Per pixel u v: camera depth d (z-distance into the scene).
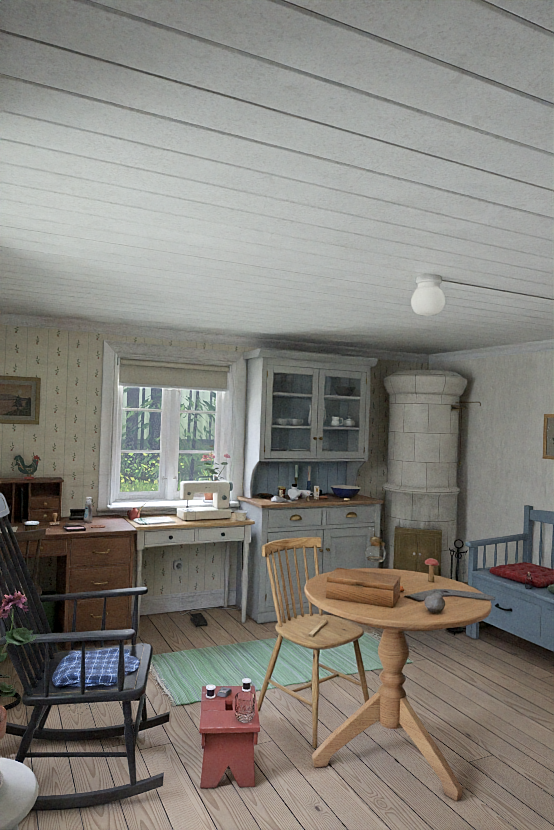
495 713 3.017
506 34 0.956
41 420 4.009
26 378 3.949
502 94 1.127
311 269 2.483
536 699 3.187
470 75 1.072
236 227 1.969
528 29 0.942
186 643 3.802
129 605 3.690
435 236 1.991
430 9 0.904
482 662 3.662
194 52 1.030
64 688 2.248
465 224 1.863
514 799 2.325
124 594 2.678
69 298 3.299
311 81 1.106
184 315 3.727
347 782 2.396
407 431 4.740
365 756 2.587
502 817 2.216
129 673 2.368
